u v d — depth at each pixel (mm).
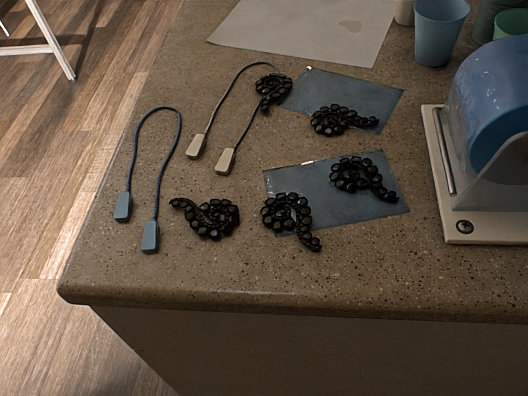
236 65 670
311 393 689
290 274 435
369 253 442
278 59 669
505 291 402
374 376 592
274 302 424
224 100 619
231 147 557
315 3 765
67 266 468
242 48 698
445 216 451
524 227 434
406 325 448
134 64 2337
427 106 559
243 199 502
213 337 525
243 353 563
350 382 623
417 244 443
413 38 670
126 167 553
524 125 379
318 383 641
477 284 409
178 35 742
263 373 625
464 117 425
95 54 2442
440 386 603
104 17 2707
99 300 454
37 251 1615
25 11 2878
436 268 424
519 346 467
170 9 2685
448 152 506
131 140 585
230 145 560
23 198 1794
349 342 499
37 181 1848
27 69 2417
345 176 509
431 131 530
